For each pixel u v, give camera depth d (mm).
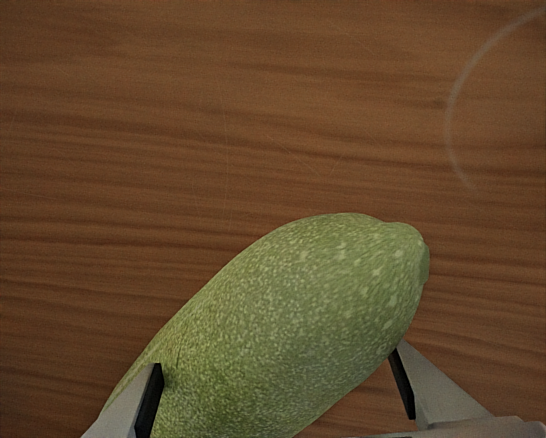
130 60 247
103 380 341
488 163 250
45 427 365
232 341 179
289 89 245
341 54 235
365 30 230
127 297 309
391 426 330
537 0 219
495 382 306
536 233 263
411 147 250
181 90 251
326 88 243
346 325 157
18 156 276
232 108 252
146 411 185
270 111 250
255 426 194
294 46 236
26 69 255
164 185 274
